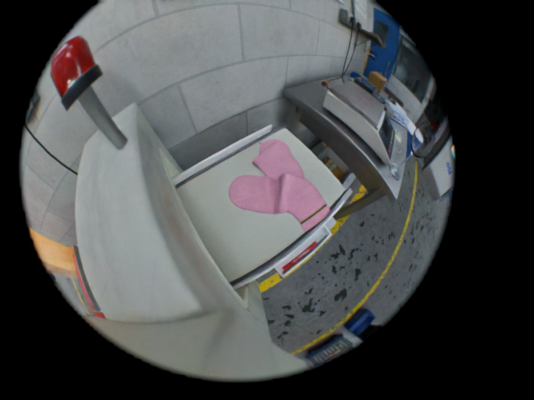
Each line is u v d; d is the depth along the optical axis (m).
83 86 0.054
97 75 0.066
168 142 0.423
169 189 0.201
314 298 0.646
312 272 0.784
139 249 0.086
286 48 0.355
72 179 0.229
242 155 0.411
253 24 0.243
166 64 0.241
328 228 0.353
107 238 0.088
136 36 0.140
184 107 0.367
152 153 0.206
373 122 0.268
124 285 0.064
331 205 0.311
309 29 0.299
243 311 0.108
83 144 0.216
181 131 0.424
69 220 0.267
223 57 0.303
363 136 0.325
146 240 0.090
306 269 0.808
